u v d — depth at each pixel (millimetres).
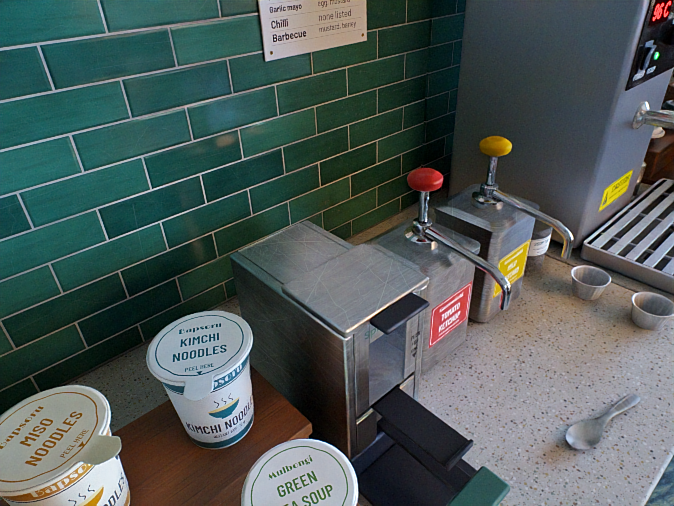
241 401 439
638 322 746
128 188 644
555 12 772
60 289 634
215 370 398
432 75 980
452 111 1074
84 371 704
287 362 544
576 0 743
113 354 726
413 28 891
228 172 740
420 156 1058
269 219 833
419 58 934
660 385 650
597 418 599
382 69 878
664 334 731
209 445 451
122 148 618
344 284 475
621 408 612
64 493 338
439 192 1160
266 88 728
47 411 369
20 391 651
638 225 937
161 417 490
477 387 659
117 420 634
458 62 1021
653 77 821
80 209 612
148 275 715
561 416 615
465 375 678
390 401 519
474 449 580
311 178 863
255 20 674
